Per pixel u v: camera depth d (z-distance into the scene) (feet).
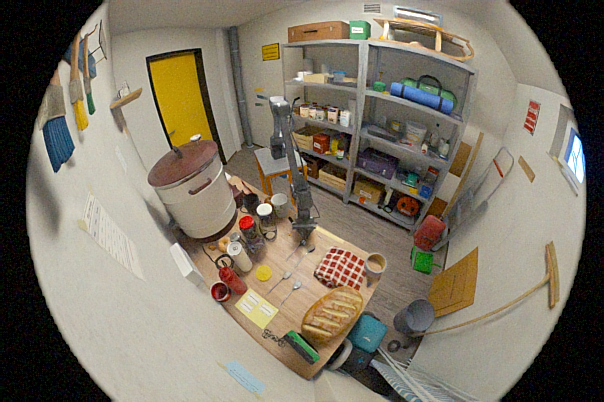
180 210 1.929
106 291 0.228
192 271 1.448
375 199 6.326
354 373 2.695
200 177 1.888
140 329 0.272
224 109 8.391
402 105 4.583
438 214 4.575
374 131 4.610
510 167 2.104
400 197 6.070
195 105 6.383
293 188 2.524
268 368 0.936
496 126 2.655
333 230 6.107
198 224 2.181
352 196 6.781
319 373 1.362
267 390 0.544
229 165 9.438
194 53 5.029
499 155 2.847
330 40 3.536
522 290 0.769
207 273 2.151
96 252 0.281
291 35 4.054
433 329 2.826
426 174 5.092
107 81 1.066
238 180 3.726
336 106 5.904
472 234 3.529
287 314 1.802
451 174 4.422
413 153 4.152
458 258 3.804
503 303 1.087
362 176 6.528
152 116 3.910
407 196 5.506
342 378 1.422
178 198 1.804
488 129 2.927
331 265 2.148
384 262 2.135
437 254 5.003
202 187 1.836
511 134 2.123
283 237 2.647
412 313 3.634
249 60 7.049
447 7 1.417
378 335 2.934
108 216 0.515
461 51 2.206
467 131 3.518
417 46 2.442
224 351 0.713
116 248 0.460
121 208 0.782
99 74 0.596
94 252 0.267
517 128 1.776
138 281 0.502
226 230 2.641
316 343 1.474
